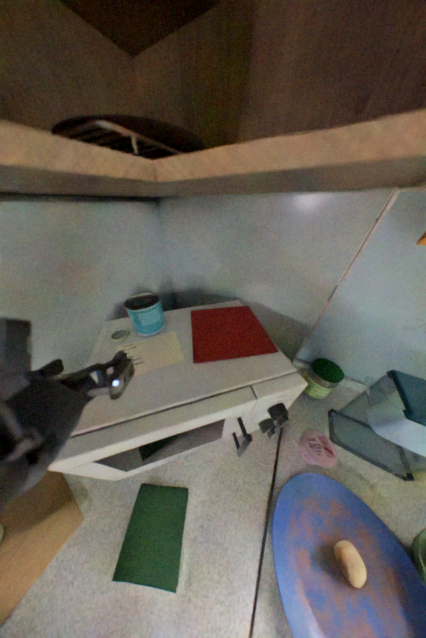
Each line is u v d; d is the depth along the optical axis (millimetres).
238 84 291
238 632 232
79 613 245
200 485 354
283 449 404
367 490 345
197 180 157
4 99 232
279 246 412
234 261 501
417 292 329
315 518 311
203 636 231
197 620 240
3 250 277
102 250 417
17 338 108
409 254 305
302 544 287
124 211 435
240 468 376
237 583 262
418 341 375
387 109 233
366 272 352
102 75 313
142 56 335
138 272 537
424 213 270
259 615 242
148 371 307
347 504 321
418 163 101
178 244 575
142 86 364
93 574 271
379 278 347
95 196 366
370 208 298
